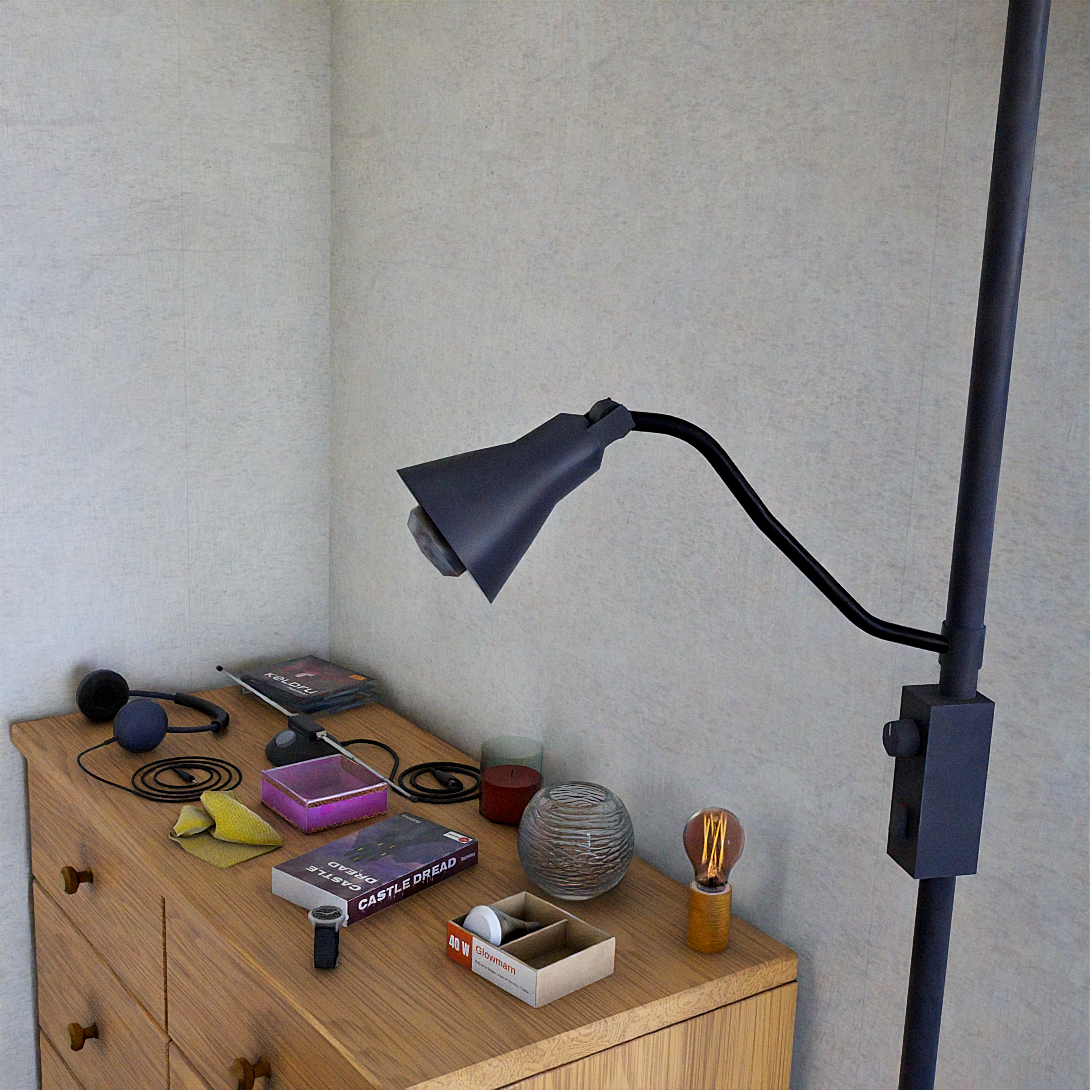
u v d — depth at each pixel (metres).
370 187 2.026
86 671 2.065
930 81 1.273
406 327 1.992
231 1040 1.539
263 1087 1.485
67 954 1.955
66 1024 1.992
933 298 1.295
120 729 1.882
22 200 1.887
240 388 2.103
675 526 1.599
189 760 1.888
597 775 1.760
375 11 1.967
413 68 1.910
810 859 1.490
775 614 1.492
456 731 2.002
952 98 1.257
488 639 1.915
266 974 1.417
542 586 1.807
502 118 1.768
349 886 1.526
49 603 2.016
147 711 1.891
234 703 2.094
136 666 2.104
